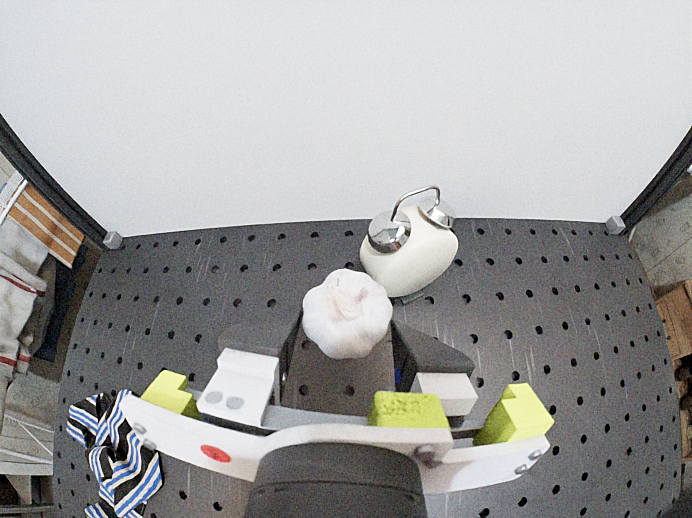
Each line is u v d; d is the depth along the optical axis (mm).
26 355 372
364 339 125
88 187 283
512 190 305
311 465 50
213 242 377
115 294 341
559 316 270
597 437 177
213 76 185
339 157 278
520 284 301
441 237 217
